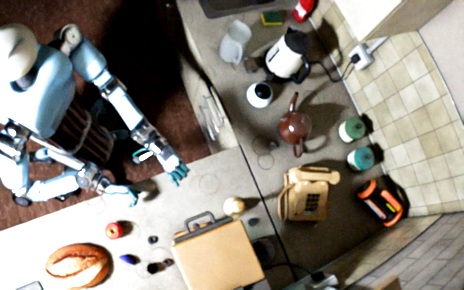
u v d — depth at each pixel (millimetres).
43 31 2183
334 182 1203
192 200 1204
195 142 2200
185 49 1771
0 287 952
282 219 1239
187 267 809
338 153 1369
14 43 594
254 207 1241
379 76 1231
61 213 1092
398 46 1066
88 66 1073
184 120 2223
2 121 966
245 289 811
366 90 1342
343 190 1331
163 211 1173
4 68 596
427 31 912
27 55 629
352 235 1288
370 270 954
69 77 1023
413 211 1261
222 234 849
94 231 1102
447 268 672
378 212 1277
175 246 819
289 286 1181
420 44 958
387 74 1181
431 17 848
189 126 2220
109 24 2301
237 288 796
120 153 2083
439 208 1096
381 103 1277
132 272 1092
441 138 1005
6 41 580
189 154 2171
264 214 1241
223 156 1269
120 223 1130
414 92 1072
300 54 1209
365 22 801
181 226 1171
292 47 1199
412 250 937
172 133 2185
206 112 1808
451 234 858
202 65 1564
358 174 1364
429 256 813
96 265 1017
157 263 1119
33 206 1871
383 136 1332
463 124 890
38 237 1048
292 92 1399
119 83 1167
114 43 2269
